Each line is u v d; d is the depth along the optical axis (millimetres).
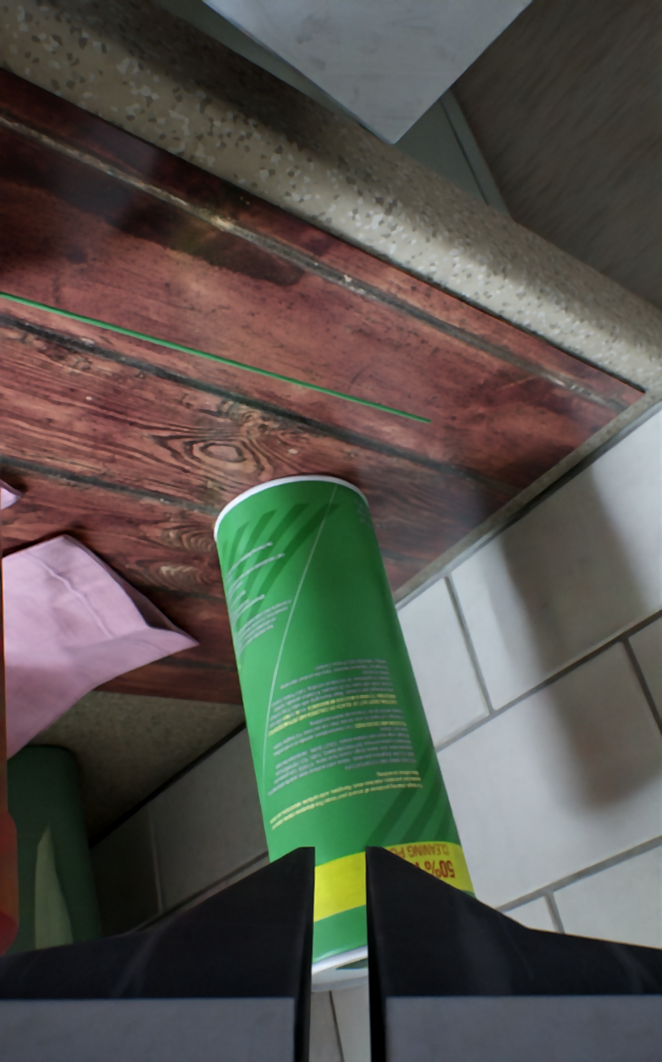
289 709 328
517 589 432
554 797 394
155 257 274
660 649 370
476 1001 83
